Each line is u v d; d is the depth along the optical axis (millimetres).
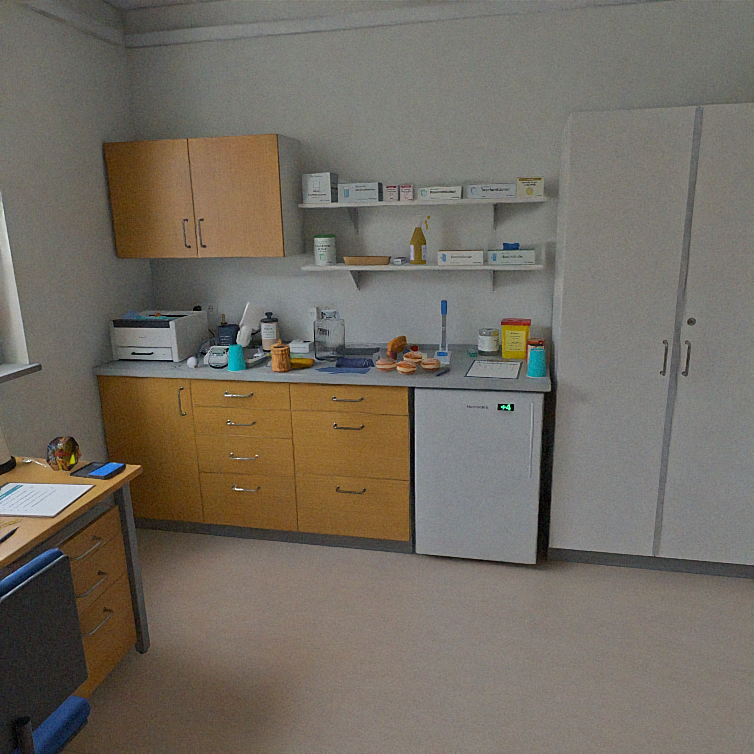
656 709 1994
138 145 2952
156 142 2929
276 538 3089
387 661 2237
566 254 2461
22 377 2571
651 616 2453
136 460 3072
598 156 2350
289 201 2985
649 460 2593
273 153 2824
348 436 2794
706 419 2503
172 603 2605
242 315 3404
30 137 2572
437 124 2946
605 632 2365
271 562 2901
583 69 2759
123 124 3177
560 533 2757
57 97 2716
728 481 2545
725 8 2592
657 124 2282
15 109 2491
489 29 2799
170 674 2196
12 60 2469
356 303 3249
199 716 2007
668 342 2461
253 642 2353
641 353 2494
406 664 2220
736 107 2216
